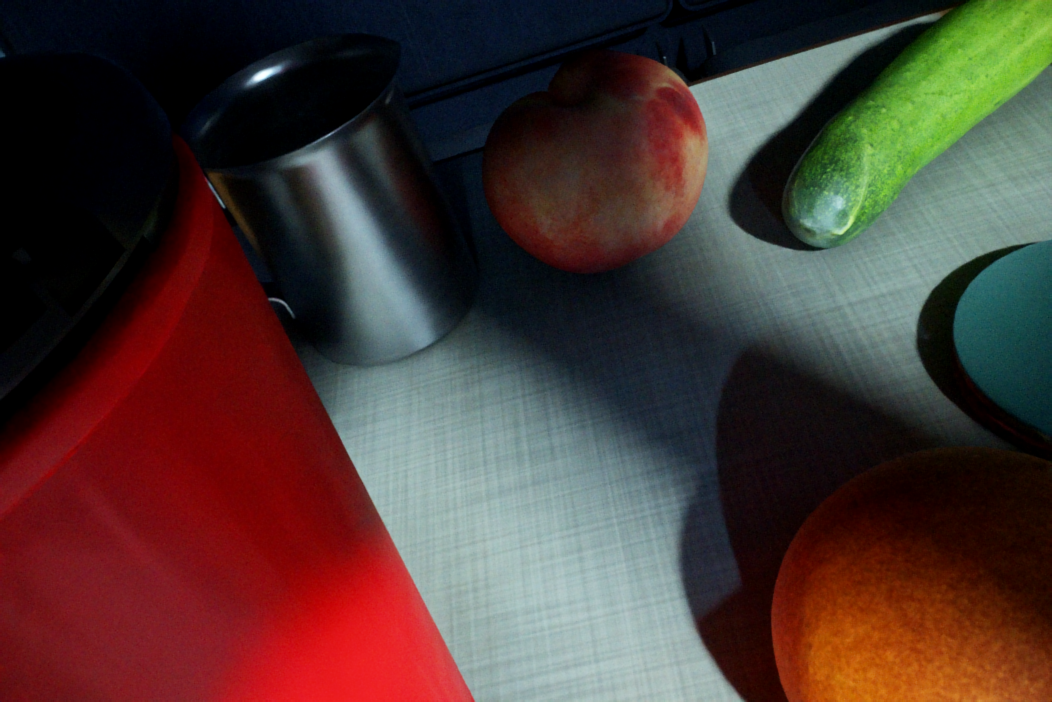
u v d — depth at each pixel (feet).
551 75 4.155
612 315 1.234
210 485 0.384
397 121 1.131
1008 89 1.229
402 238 1.178
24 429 0.307
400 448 1.172
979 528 0.677
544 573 0.982
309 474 0.462
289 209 1.102
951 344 1.017
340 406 1.261
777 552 0.923
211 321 0.383
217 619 0.405
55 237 0.322
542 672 0.904
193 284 0.372
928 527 0.693
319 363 1.339
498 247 1.415
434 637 0.649
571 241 1.163
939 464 0.750
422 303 1.243
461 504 1.080
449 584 1.007
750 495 0.978
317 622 0.470
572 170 1.118
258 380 0.419
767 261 1.222
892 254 1.166
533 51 3.730
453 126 4.282
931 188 1.231
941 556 0.672
